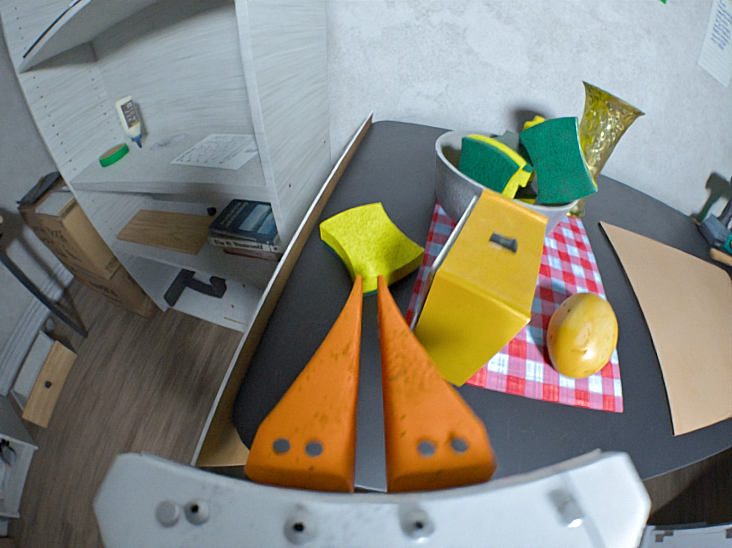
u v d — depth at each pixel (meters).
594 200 0.386
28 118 0.572
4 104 0.391
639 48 0.255
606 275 0.269
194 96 0.527
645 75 0.288
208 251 0.687
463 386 0.191
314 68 0.404
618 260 0.287
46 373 0.627
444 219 0.315
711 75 0.181
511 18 0.329
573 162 0.214
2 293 0.611
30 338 0.784
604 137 0.244
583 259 0.283
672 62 0.230
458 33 0.384
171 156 0.495
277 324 0.222
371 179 0.368
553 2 0.273
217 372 0.885
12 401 0.547
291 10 0.270
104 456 0.585
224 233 0.609
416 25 0.390
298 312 0.231
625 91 0.338
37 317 0.850
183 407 0.782
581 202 0.327
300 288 0.247
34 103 0.282
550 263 0.275
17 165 0.600
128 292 0.857
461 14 0.352
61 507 0.367
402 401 0.070
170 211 0.808
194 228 0.725
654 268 0.275
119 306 1.007
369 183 0.361
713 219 0.336
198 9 0.351
